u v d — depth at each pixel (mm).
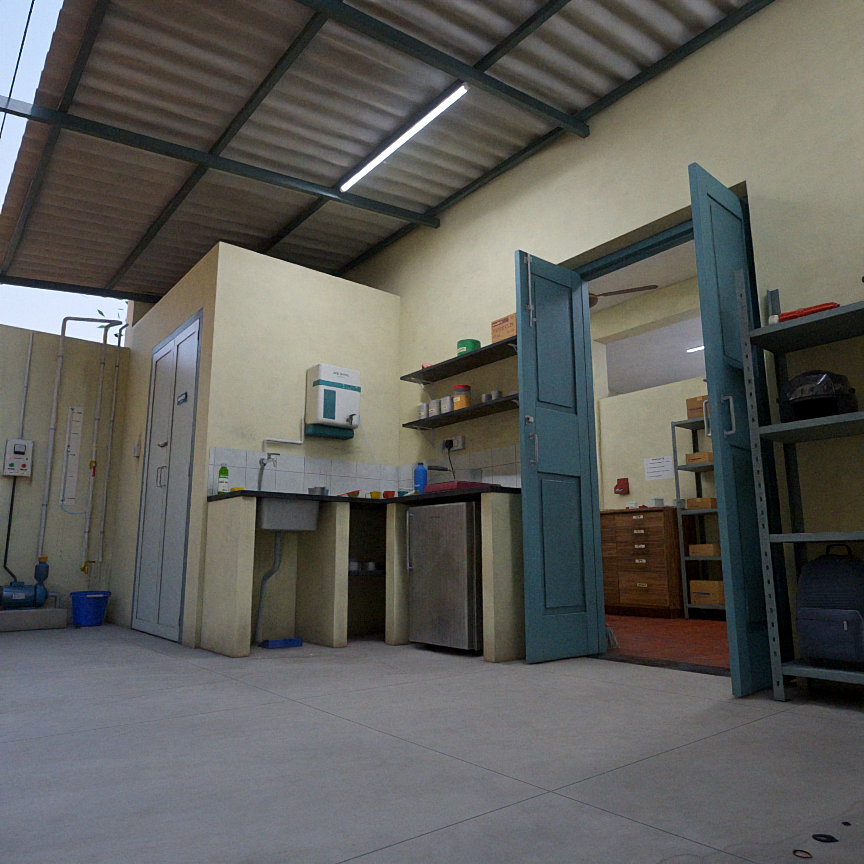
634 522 5591
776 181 2804
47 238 4556
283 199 4309
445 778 1487
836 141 2629
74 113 3250
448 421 4238
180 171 3869
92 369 5396
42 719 2030
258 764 1590
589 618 3371
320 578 3862
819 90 2704
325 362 4473
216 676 2783
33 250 4741
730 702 2249
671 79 3285
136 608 4586
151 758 1636
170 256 5081
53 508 5068
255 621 3892
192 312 4366
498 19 2903
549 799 1354
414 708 2184
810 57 2748
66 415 5222
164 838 1166
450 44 3061
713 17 2997
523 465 3255
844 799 1338
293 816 1267
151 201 4180
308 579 3973
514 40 2953
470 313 4307
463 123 3704
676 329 7368
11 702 2269
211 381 3938
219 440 3916
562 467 3417
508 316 3745
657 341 7777
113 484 5369
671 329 7368
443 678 2730
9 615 4488
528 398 3331
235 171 3717
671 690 2460
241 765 1582
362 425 4591
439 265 4635
